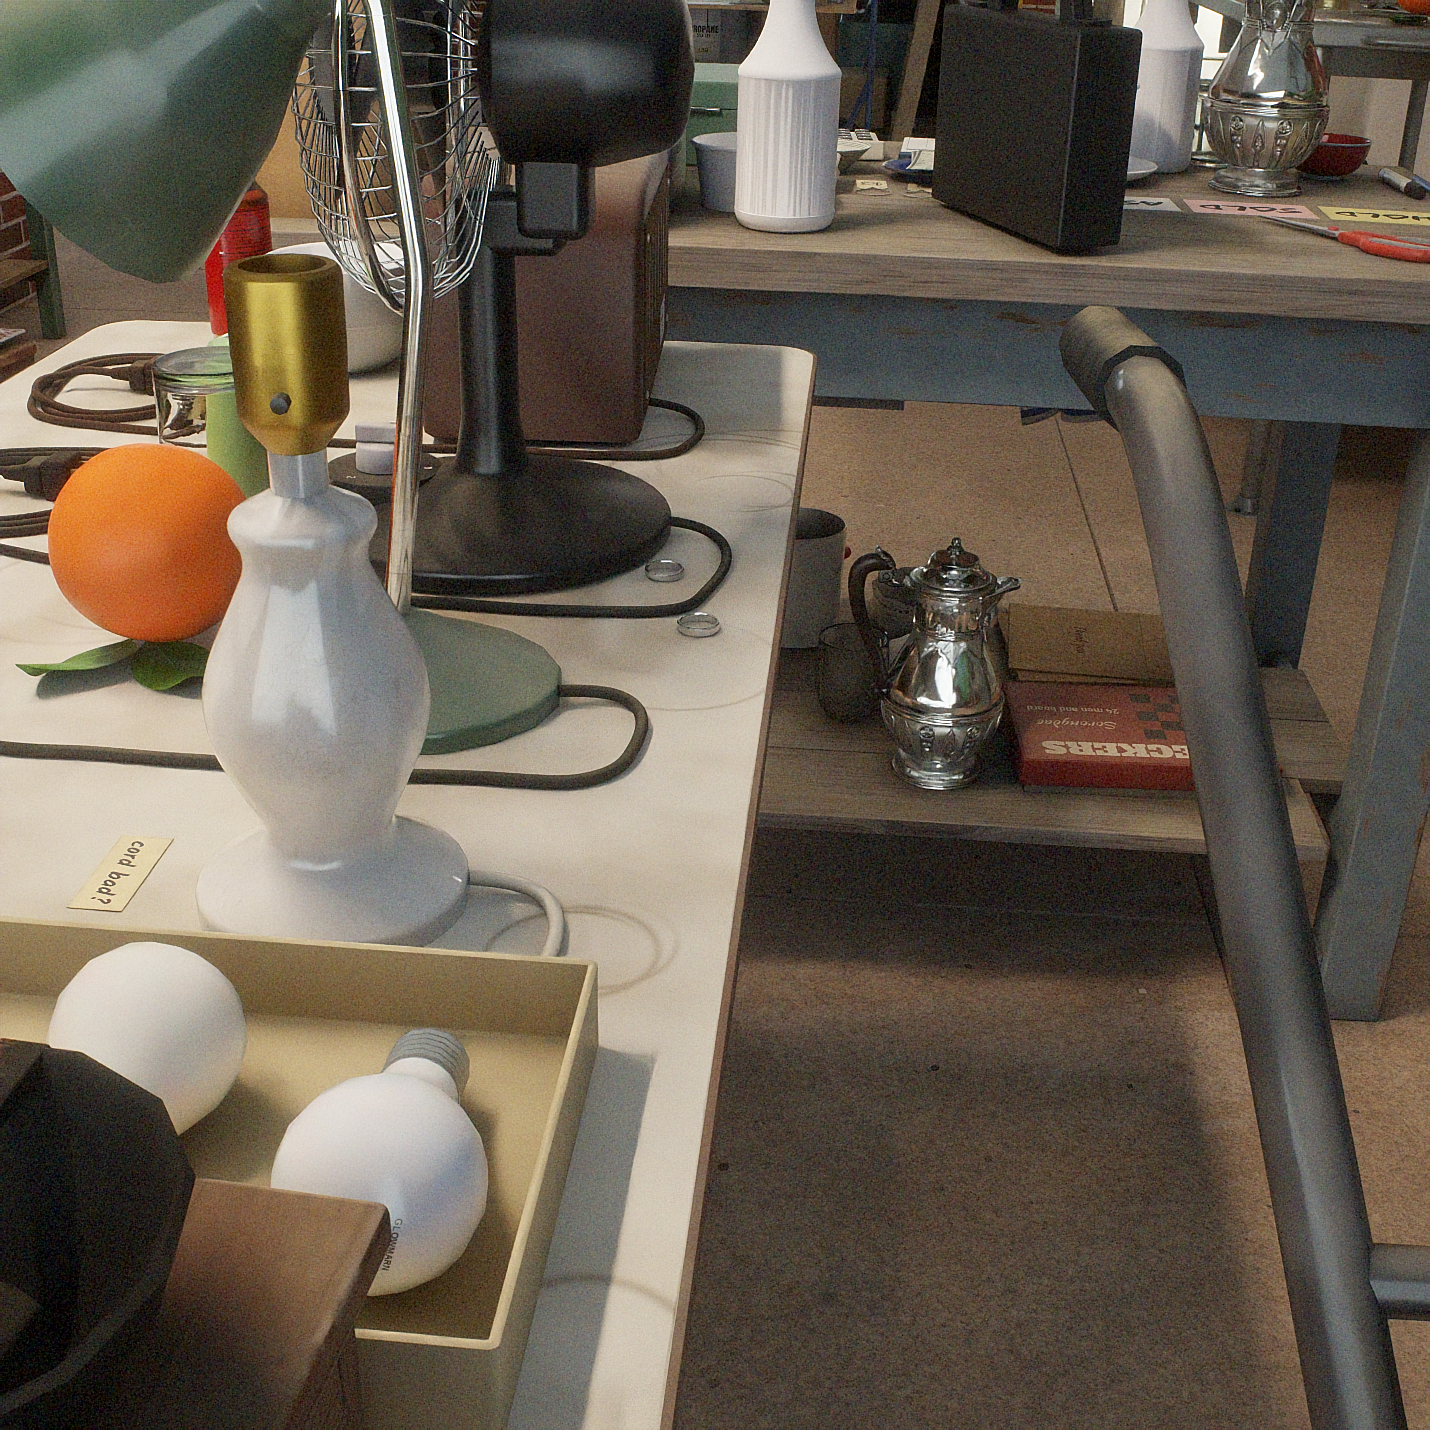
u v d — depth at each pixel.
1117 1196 1.600
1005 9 1.587
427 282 0.738
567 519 0.977
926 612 1.798
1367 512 3.353
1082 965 1.939
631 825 0.722
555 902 0.657
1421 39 2.849
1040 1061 1.781
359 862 0.637
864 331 1.591
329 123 0.812
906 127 6.105
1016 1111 1.708
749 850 0.708
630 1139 0.545
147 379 1.261
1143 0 8.168
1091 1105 1.719
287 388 0.560
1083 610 2.293
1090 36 1.428
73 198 0.687
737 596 0.948
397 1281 0.458
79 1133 0.339
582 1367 0.461
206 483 0.817
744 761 0.775
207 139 0.695
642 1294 0.486
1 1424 0.264
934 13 5.942
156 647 0.861
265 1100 0.552
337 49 0.789
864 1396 1.382
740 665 0.867
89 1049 0.500
